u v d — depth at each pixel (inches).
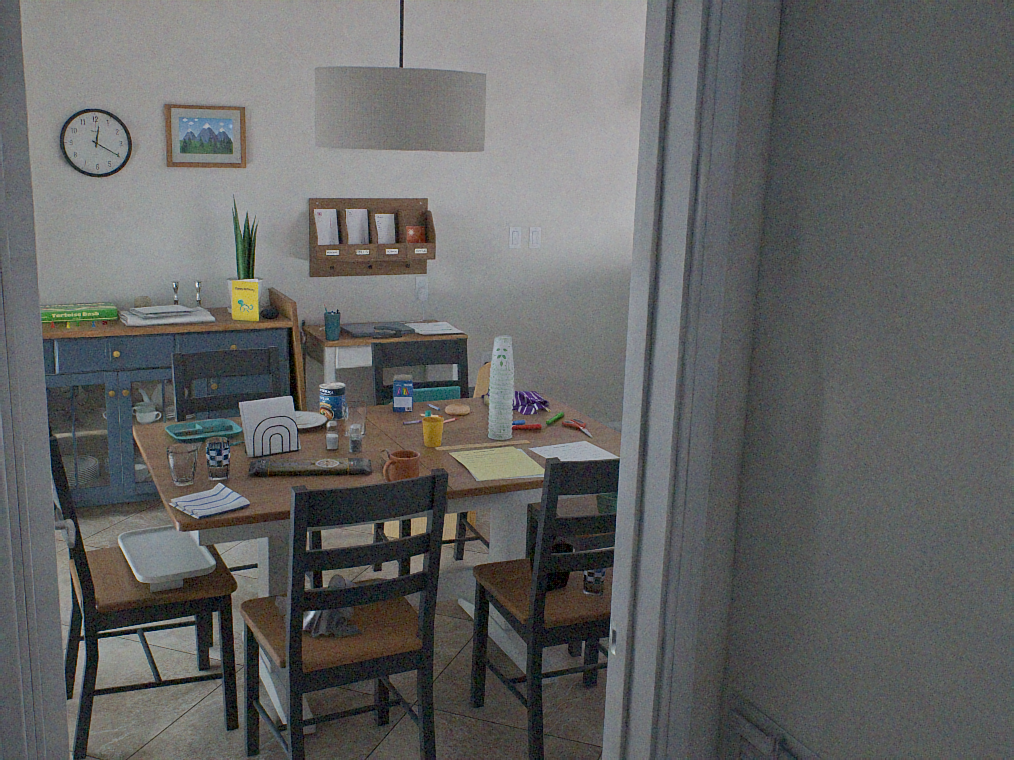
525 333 234.23
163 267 199.20
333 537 183.48
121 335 181.64
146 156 193.70
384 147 116.95
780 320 61.75
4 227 48.47
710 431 63.75
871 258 54.97
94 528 183.91
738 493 66.44
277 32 198.50
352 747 122.27
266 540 127.72
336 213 210.29
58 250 190.99
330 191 209.23
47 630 56.27
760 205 62.33
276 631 110.19
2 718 49.95
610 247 238.45
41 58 183.19
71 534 84.48
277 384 157.57
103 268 194.83
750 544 65.71
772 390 62.82
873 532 56.17
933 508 52.37
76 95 186.71
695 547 65.08
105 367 181.41
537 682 115.98
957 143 49.59
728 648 68.50
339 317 198.28
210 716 127.60
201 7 192.07
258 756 119.94
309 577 150.72
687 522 64.39
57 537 179.50
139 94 190.93
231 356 155.29
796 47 58.98
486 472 124.31
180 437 134.03
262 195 203.91
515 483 121.56
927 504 52.70
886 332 54.38
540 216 229.51
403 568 153.40
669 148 61.49
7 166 50.69
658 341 63.89
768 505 63.87
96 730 123.92
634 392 65.91
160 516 190.40
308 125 204.64
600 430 143.80
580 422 146.77
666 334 63.07
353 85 116.40
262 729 125.26
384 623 112.74
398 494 101.26
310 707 130.28
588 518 111.50
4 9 49.22
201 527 107.24
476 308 227.95
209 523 107.49
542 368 237.96
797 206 59.78
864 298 55.61
